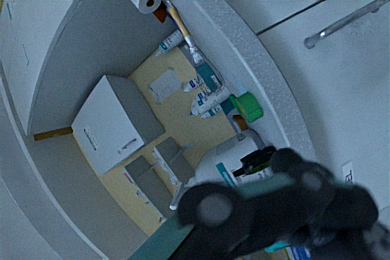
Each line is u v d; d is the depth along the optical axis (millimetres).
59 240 662
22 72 353
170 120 829
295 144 136
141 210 1153
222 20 119
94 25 324
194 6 125
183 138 840
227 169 373
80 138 741
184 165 793
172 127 838
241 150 357
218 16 118
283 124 134
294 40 123
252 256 613
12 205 570
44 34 262
